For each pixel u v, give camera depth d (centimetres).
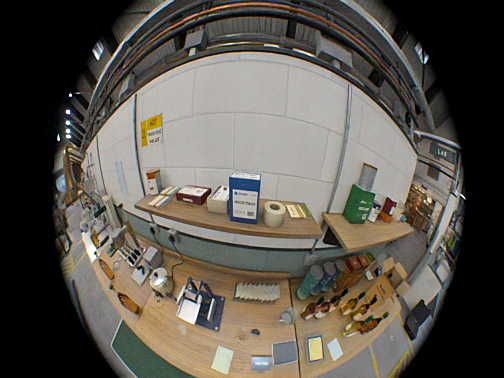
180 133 42.5
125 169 48.6
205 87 34.9
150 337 19.0
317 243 65.7
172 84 32.1
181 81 32.2
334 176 48.3
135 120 35.2
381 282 41.4
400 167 39.7
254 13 18.5
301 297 64.6
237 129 42.6
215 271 75.4
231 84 35.0
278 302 60.1
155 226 64.0
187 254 76.6
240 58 30.1
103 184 52.6
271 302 59.4
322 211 56.1
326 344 34.0
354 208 44.8
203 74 32.2
